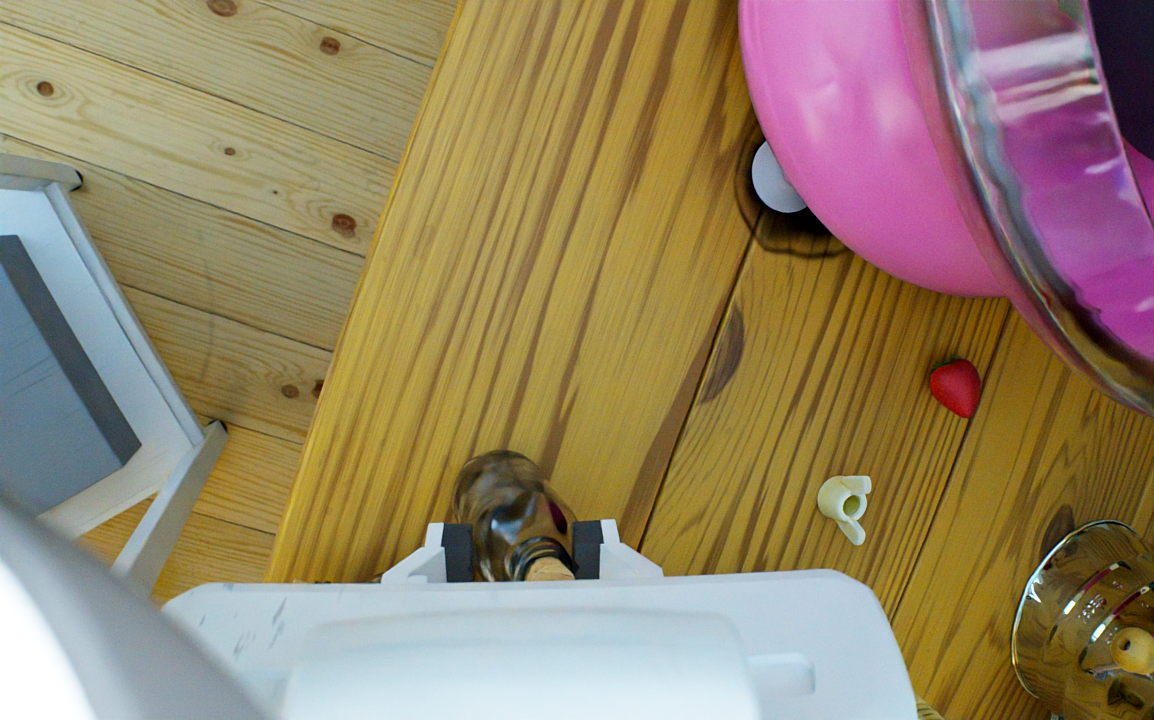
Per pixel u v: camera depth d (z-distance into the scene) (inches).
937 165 11.64
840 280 15.49
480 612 4.70
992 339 16.68
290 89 44.64
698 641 4.56
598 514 14.82
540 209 13.78
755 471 15.57
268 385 46.59
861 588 9.41
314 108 45.14
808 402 15.67
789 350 15.40
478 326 13.78
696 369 14.94
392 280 13.30
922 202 12.01
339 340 13.92
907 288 15.93
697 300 14.75
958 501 17.01
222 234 44.79
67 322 37.77
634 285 14.40
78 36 41.12
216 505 46.68
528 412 14.21
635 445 14.83
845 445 16.03
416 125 13.12
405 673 4.23
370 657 4.32
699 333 14.85
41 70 40.85
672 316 14.67
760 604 9.14
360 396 13.41
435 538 10.86
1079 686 15.97
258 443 46.88
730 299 15.03
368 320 13.28
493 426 14.08
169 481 35.48
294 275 46.17
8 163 32.10
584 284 14.16
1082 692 15.88
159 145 43.17
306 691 4.18
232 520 47.05
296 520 13.40
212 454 40.78
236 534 47.23
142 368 39.17
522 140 13.54
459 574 10.86
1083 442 17.81
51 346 34.58
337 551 13.66
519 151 13.55
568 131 13.72
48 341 34.51
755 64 12.51
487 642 4.41
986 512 17.27
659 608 9.06
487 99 13.29
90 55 41.46
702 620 4.75
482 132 13.34
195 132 43.60
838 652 8.39
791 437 15.68
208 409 45.84
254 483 47.12
